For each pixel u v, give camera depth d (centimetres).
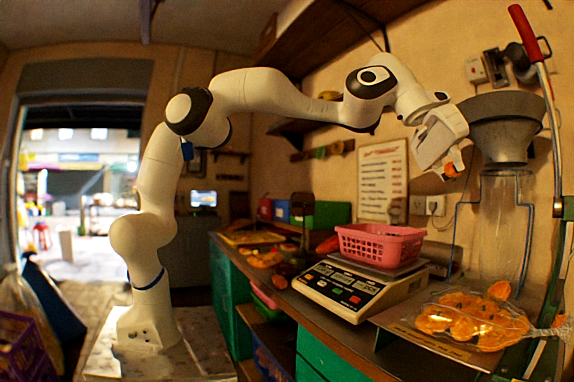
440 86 81.4
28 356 39.4
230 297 115.4
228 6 183.8
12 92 132.5
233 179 282.5
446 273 72.3
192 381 40.9
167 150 51.2
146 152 51.0
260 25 220.0
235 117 283.5
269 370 92.8
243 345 115.7
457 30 67.0
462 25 63.9
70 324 99.8
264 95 47.0
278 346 78.6
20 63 130.8
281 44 134.6
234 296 115.1
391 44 102.4
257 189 269.2
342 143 135.3
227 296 123.7
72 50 173.3
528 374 13.3
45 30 124.5
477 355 18.6
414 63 91.8
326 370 43.3
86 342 104.1
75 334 100.9
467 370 23.0
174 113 43.3
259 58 155.9
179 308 75.8
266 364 96.1
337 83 145.4
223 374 44.1
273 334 87.4
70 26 142.3
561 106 34.3
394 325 31.5
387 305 47.7
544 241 43.4
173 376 40.0
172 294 219.5
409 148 99.5
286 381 85.6
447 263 79.9
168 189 53.6
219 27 218.8
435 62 81.3
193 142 52.8
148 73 229.0
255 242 121.0
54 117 281.7
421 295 41.6
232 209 272.8
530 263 47.4
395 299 49.2
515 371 16.2
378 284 50.0
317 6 95.8
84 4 121.0
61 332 90.2
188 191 258.6
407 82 41.1
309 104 55.1
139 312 49.9
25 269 83.8
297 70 170.4
